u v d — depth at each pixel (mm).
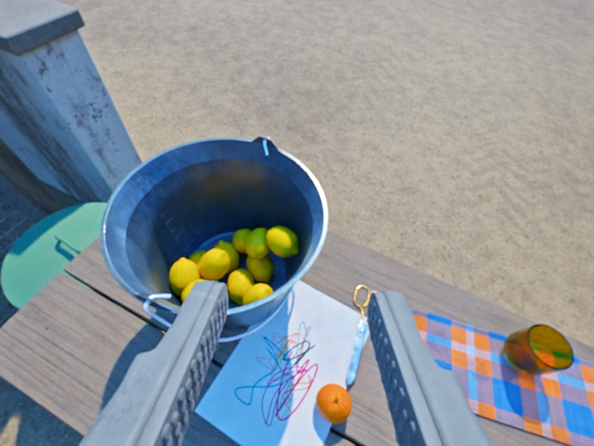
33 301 571
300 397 514
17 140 1395
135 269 425
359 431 494
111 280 607
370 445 484
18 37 806
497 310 635
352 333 583
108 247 392
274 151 521
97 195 1466
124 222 445
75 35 945
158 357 75
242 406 500
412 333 89
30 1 906
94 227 994
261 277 592
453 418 65
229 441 473
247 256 655
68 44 938
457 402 69
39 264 907
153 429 60
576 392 551
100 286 598
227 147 533
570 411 532
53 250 934
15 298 866
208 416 489
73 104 1025
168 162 504
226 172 567
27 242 962
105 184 1302
